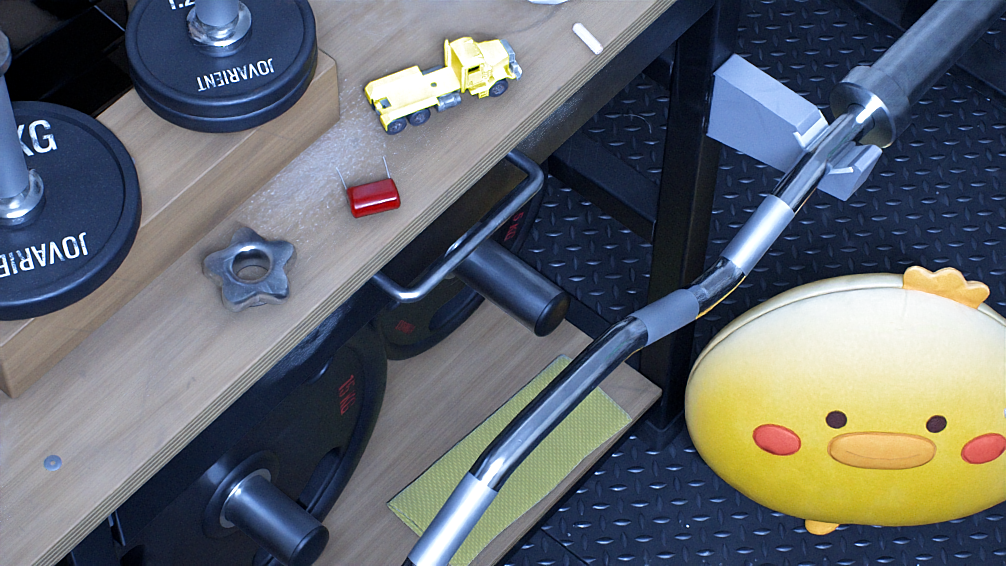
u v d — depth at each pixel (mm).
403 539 2346
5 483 1534
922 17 2065
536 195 2321
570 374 1816
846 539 2496
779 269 2691
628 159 2776
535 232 2714
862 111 2007
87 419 1563
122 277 1590
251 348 1597
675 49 2040
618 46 1771
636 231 2282
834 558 2483
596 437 2412
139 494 1624
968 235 2723
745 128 2050
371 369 2157
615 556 2480
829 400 2291
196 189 1602
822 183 2024
